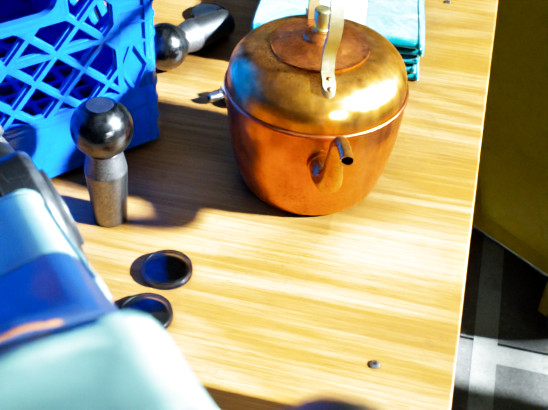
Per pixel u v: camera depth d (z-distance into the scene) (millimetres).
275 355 819
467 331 1992
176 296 867
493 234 2008
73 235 449
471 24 1273
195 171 1007
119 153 871
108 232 929
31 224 342
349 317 857
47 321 228
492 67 1790
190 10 1268
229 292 874
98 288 262
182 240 925
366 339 838
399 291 885
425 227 955
